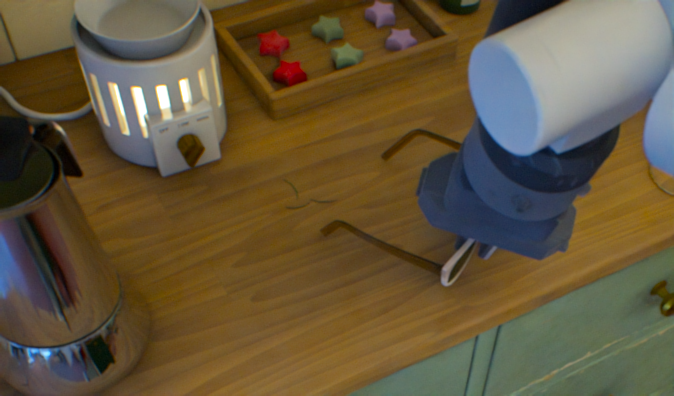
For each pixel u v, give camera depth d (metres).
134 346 0.630
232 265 0.716
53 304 0.559
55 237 0.529
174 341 0.669
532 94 0.444
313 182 0.777
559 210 0.590
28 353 0.587
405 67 0.862
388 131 0.824
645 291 0.908
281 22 0.880
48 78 0.818
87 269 0.565
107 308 0.597
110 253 0.710
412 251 0.744
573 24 0.456
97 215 0.731
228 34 0.839
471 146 0.572
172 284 0.699
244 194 0.761
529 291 0.732
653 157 0.440
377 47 0.883
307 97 0.817
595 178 0.817
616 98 0.478
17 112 0.789
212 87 0.741
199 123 0.735
